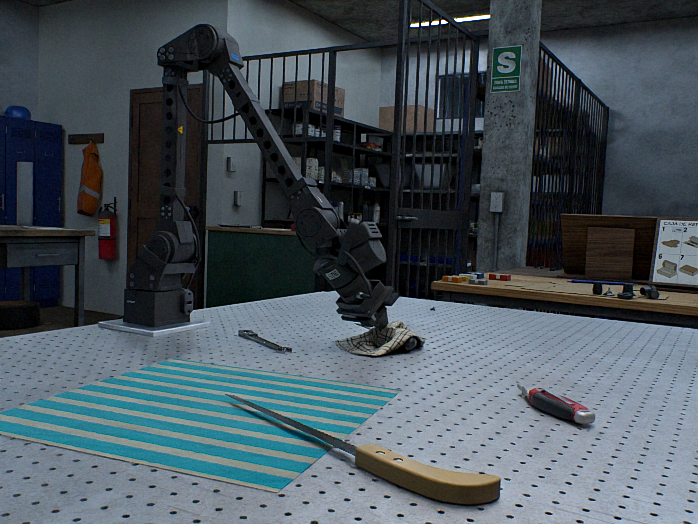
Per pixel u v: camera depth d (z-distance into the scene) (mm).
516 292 2468
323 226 1129
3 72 6383
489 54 4012
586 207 6083
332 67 4580
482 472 630
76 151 6445
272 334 1294
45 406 773
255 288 5003
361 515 528
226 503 539
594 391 955
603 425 794
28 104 6629
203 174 5223
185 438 685
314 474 607
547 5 5943
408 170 7282
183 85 1262
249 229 4997
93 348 1100
